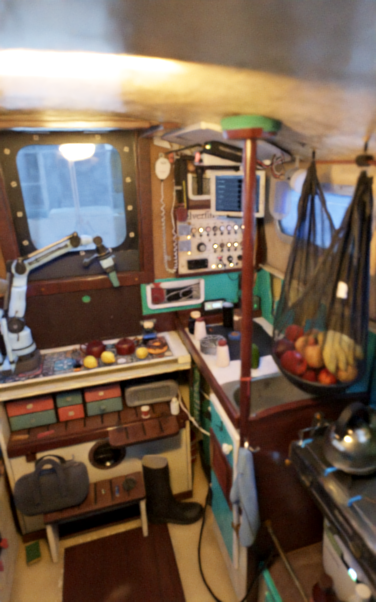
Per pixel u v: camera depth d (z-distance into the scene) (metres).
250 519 1.259
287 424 1.275
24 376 1.686
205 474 2.196
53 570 1.746
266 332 1.960
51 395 1.792
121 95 0.784
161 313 2.036
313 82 0.574
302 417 1.284
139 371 1.771
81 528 1.937
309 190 1.242
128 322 1.998
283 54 0.462
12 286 1.652
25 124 1.107
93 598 1.632
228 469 1.411
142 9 0.355
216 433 1.550
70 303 1.877
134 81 0.659
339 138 0.983
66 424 1.842
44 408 1.798
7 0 0.336
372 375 1.339
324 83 0.571
